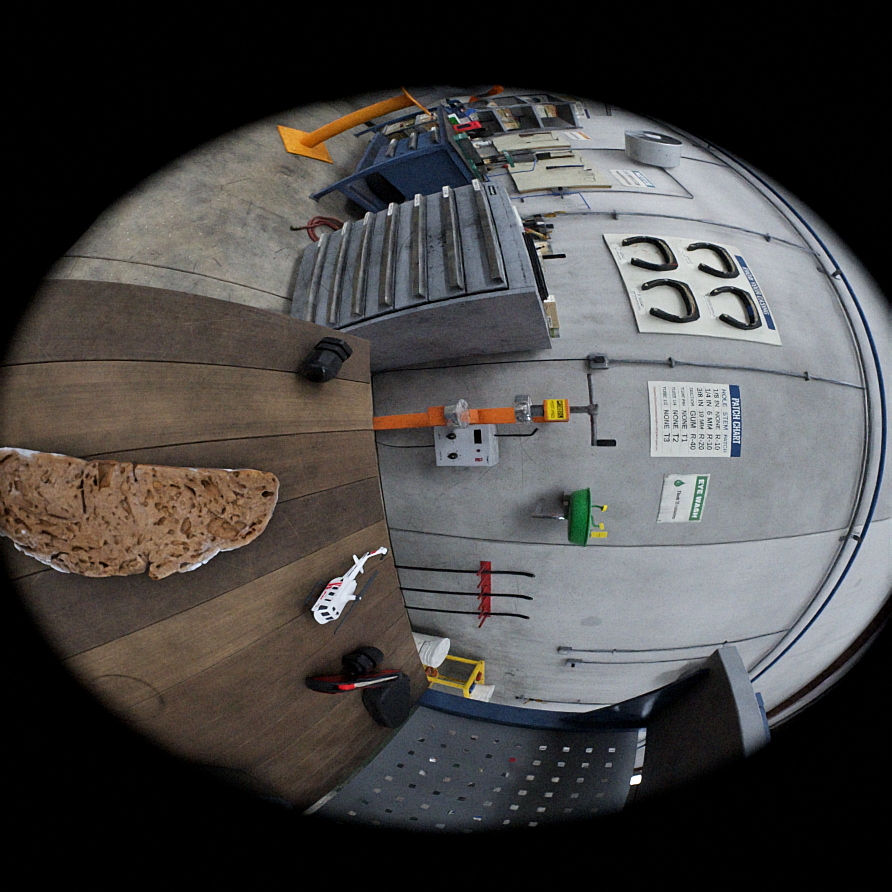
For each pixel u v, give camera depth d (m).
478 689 1.445
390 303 0.677
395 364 1.336
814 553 0.644
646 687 1.163
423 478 1.506
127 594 0.054
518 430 1.271
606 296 0.970
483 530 1.433
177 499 0.089
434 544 1.567
